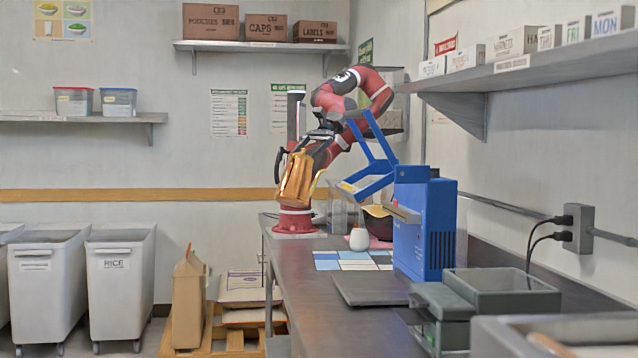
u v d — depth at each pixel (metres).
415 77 2.842
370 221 2.486
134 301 3.608
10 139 4.167
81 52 4.187
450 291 1.307
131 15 4.214
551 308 1.218
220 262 4.414
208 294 4.418
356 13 4.145
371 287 1.716
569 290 1.526
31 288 3.523
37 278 3.521
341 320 1.492
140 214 4.315
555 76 1.414
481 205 2.106
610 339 0.770
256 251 4.443
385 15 3.385
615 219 1.385
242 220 4.413
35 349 3.754
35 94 4.167
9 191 4.172
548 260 1.672
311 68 4.402
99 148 4.247
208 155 4.348
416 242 1.666
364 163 3.895
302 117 2.636
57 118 3.910
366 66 2.748
